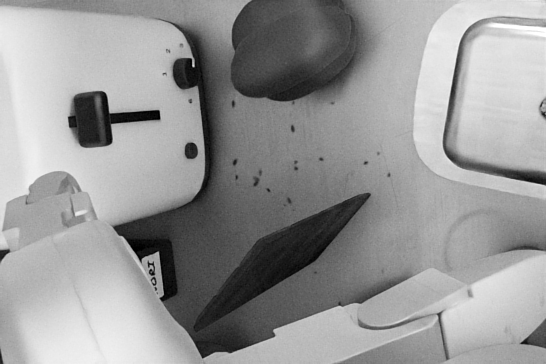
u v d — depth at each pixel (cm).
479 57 40.5
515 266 16.7
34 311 14.5
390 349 14.8
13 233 20.0
